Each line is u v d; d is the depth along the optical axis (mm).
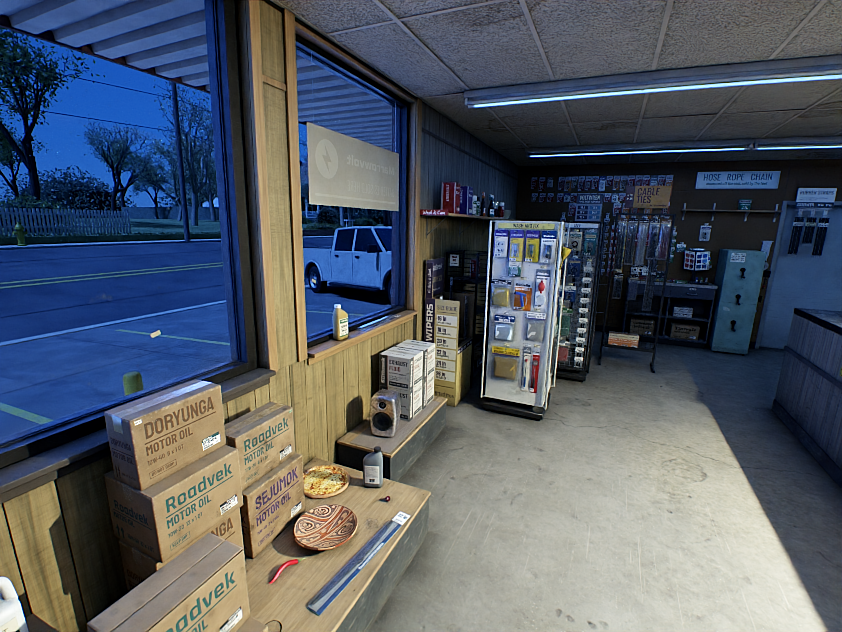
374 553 1781
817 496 2595
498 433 3369
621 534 2263
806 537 2237
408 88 3052
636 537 2241
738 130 3993
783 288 5774
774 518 2392
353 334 2774
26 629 1029
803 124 3665
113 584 1478
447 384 3832
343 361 2713
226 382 1898
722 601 1843
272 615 1482
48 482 1253
